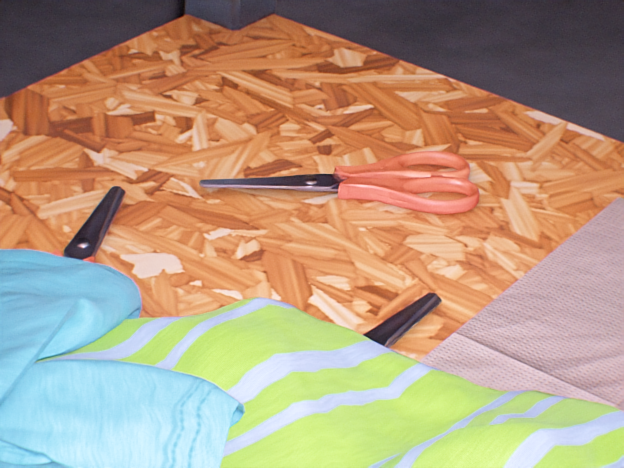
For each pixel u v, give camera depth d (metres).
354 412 0.570
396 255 0.701
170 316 0.649
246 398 0.561
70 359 0.556
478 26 1.479
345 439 0.557
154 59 0.854
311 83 0.842
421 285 0.682
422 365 0.601
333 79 0.848
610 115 1.340
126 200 0.725
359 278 0.683
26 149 0.759
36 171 0.742
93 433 0.527
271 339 0.583
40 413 0.534
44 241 0.690
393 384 0.594
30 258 0.661
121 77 0.833
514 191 0.758
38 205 0.716
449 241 0.714
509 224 0.731
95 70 0.838
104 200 0.714
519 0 1.542
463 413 0.583
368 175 0.748
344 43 0.888
